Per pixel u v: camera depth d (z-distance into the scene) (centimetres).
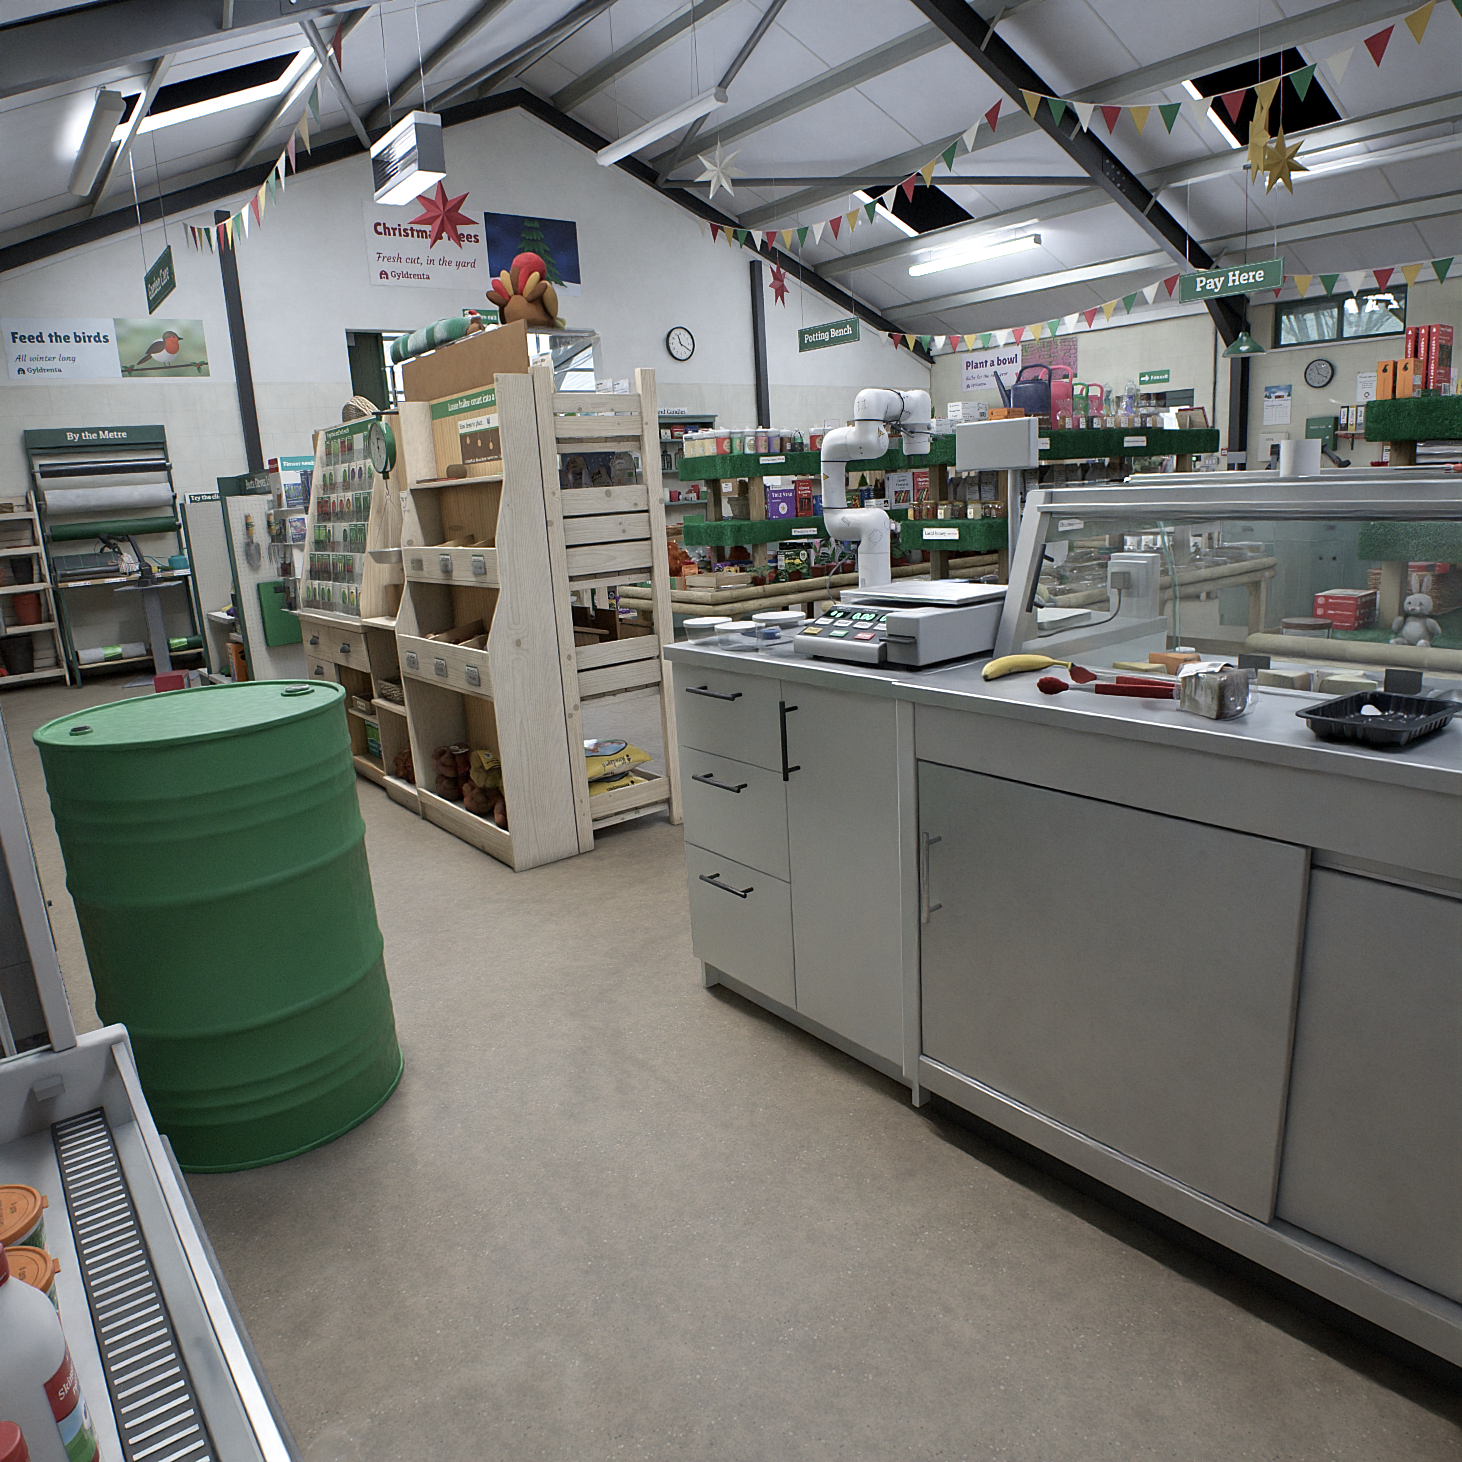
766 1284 162.2
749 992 254.3
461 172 1014.9
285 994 195.8
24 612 808.0
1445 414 321.0
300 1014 198.1
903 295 1337.9
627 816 381.0
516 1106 215.1
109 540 822.9
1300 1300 147.5
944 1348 147.3
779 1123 204.4
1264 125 633.9
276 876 191.5
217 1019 190.3
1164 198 983.0
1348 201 910.2
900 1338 149.7
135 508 880.6
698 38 908.9
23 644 810.8
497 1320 157.4
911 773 183.4
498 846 362.5
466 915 317.1
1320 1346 141.4
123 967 188.0
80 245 820.2
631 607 657.6
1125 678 163.2
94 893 185.7
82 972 289.4
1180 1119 152.5
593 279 1125.5
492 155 1032.0
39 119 582.1
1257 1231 144.8
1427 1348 127.4
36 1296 75.2
